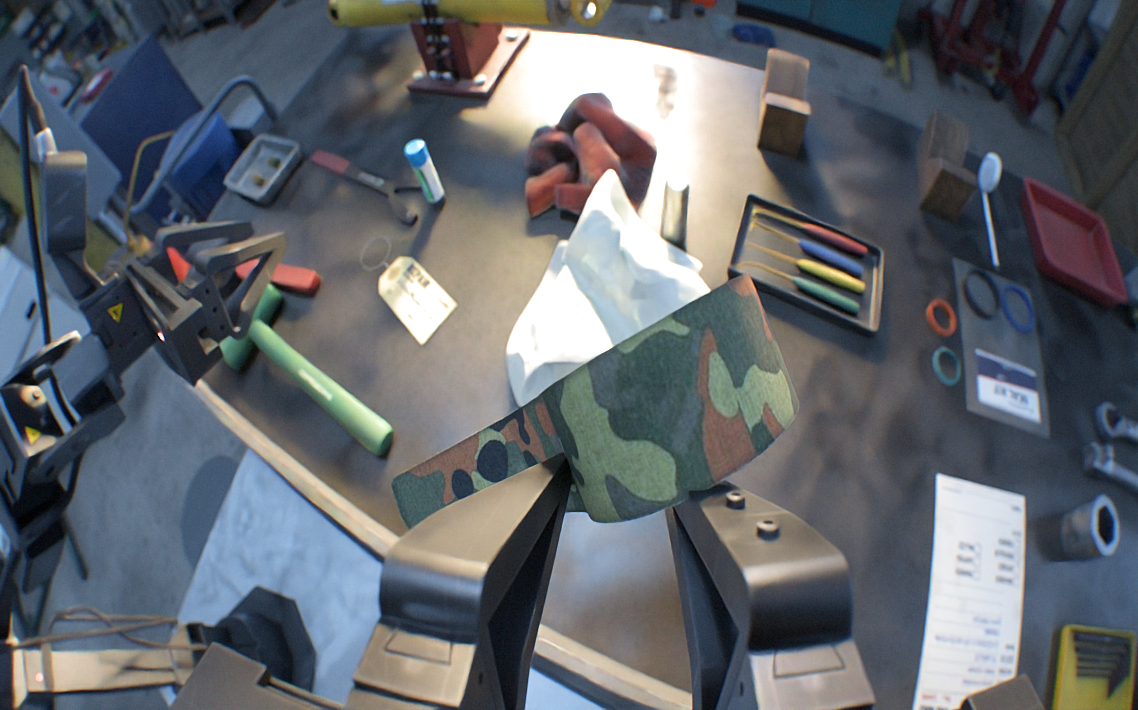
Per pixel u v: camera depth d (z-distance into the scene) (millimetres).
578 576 394
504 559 79
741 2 1967
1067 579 262
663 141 586
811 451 396
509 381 484
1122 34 799
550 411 131
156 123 1292
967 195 413
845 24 1734
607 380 108
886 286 445
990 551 306
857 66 1795
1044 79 1522
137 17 3999
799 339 442
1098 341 340
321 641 565
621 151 559
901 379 401
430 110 707
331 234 631
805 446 399
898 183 497
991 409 360
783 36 1951
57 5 4931
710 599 98
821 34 1887
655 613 368
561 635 369
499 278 539
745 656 60
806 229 481
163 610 1303
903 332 419
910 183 494
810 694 50
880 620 318
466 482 174
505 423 175
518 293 526
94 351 190
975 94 1624
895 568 333
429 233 590
